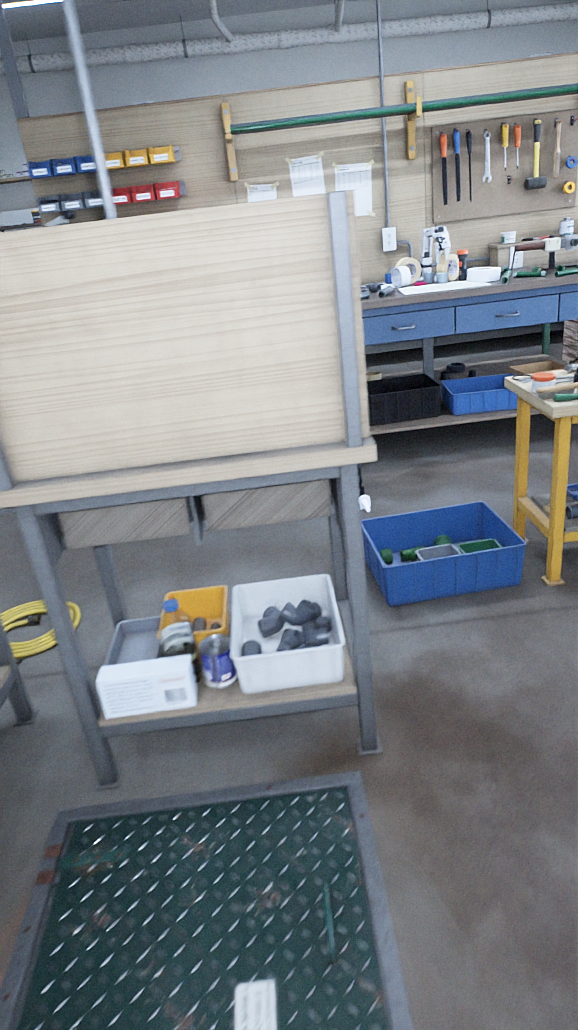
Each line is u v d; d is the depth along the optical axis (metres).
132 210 3.450
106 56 4.867
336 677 1.628
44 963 1.300
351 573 1.480
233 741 1.793
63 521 1.472
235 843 1.501
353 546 1.452
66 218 1.377
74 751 1.825
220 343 1.255
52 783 1.727
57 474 1.343
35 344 1.235
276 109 3.302
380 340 3.135
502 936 1.249
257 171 3.411
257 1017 1.168
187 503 1.479
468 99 3.170
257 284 1.215
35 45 5.020
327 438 1.346
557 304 3.116
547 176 3.490
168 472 1.324
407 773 1.627
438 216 3.536
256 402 1.306
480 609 2.226
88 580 2.721
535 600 2.238
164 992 1.226
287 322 1.246
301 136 3.358
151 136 3.317
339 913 1.325
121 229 1.163
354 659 1.614
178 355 1.259
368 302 3.029
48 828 1.596
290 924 1.316
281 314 1.240
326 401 1.314
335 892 1.366
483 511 2.597
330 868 1.418
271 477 1.373
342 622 1.904
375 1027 1.135
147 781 1.697
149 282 1.202
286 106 3.300
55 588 1.450
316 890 1.376
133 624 1.915
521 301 3.100
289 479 1.377
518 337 6.083
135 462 1.342
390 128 3.367
